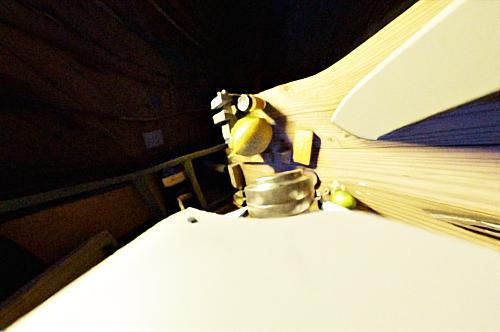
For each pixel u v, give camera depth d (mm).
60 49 746
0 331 242
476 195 171
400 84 104
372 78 110
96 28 820
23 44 709
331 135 253
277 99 358
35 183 699
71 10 790
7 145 673
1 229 323
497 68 92
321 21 691
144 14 970
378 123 113
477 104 154
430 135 167
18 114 683
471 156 163
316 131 291
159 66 980
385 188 202
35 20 734
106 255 330
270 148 453
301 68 826
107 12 809
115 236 390
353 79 187
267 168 494
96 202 364
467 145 162
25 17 725
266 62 934
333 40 662
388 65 105
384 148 186
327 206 65
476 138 159
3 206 286
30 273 456
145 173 387
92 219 365
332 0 664
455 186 174
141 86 890
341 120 135
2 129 670
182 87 1185
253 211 90
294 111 328
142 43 928
